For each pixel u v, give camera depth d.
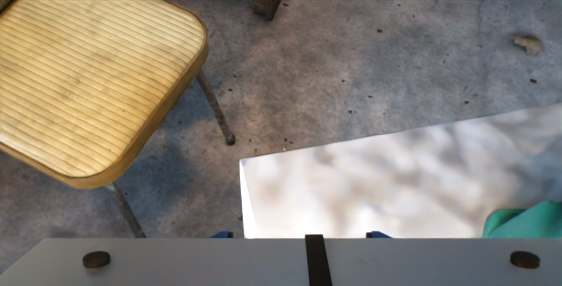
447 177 0.456
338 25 1.574
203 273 0.109
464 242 0.123
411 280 0.104
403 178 0.454
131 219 1.024
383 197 0.445
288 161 0.459
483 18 1.605
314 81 1.472
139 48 0.932
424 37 1.562
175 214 1.270
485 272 0.107
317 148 0.466
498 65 1.519
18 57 0.915
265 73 1.481
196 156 1.347
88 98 0.878
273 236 0.425
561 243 0.122
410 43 1.549
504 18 1.608
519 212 0.432
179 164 1.335
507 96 1.467
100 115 0.863
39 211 1.263
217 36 1.540
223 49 1.517
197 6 1.594
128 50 0.929
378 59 1.517
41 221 1.251
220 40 1.533
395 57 1.522
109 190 0.934
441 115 1.430
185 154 1.349
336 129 1.399
